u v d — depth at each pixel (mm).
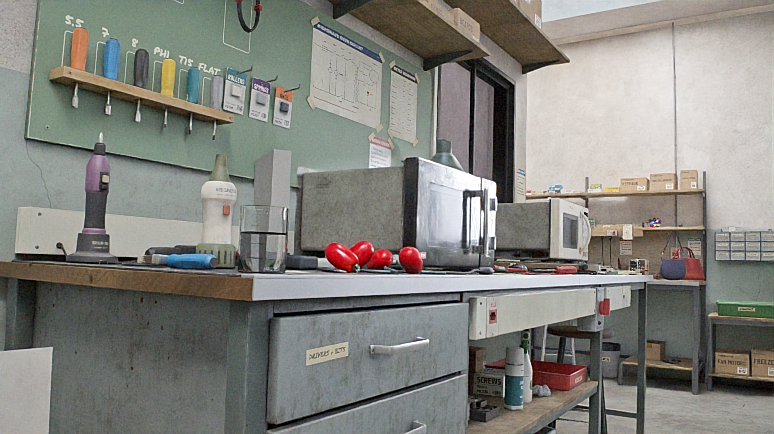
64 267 1016
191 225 1522
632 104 5449
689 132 5159
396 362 1055
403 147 2471
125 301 1008
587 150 5649
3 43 1191
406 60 2501
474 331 1348
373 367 995
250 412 785
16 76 1213
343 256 1176
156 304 959
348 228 1571
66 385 1094
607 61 5606
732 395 4389
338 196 1598
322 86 2033
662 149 5274
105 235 1141
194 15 1584
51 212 1220
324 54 2044
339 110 2110
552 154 5837
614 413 3247
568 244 2510
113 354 1016
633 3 5026
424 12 2156
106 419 1015
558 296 1853
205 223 1080
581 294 2074
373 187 1537
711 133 5059
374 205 1531
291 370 828
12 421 691
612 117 5542
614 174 5492
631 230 5066
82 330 1076
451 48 2510
